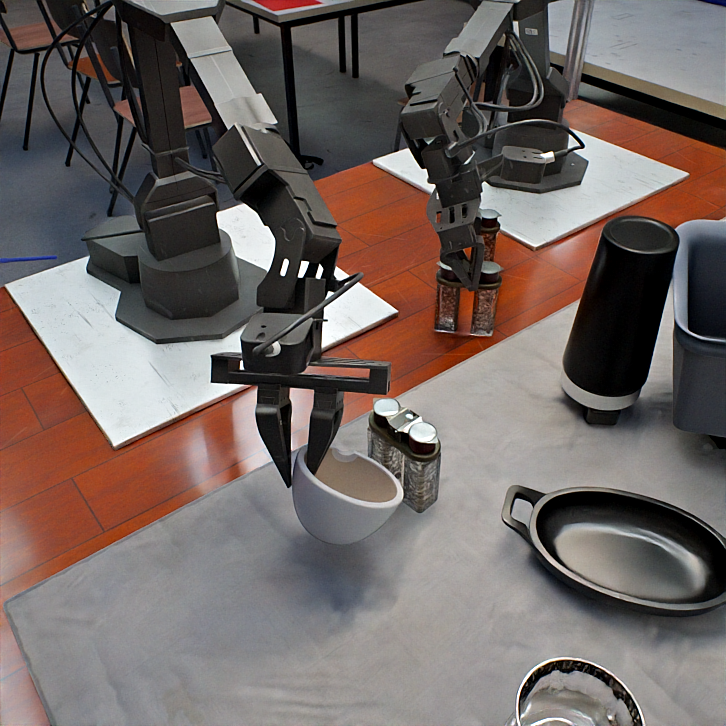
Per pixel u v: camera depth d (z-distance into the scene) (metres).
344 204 1.223
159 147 0.829
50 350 0.909
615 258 0.677
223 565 0.669
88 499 0.733
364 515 0.583
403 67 4.412
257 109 0.620
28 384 0.873
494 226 0.990
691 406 0.694
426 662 0.593
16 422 0.822
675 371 0.752
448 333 0.940
